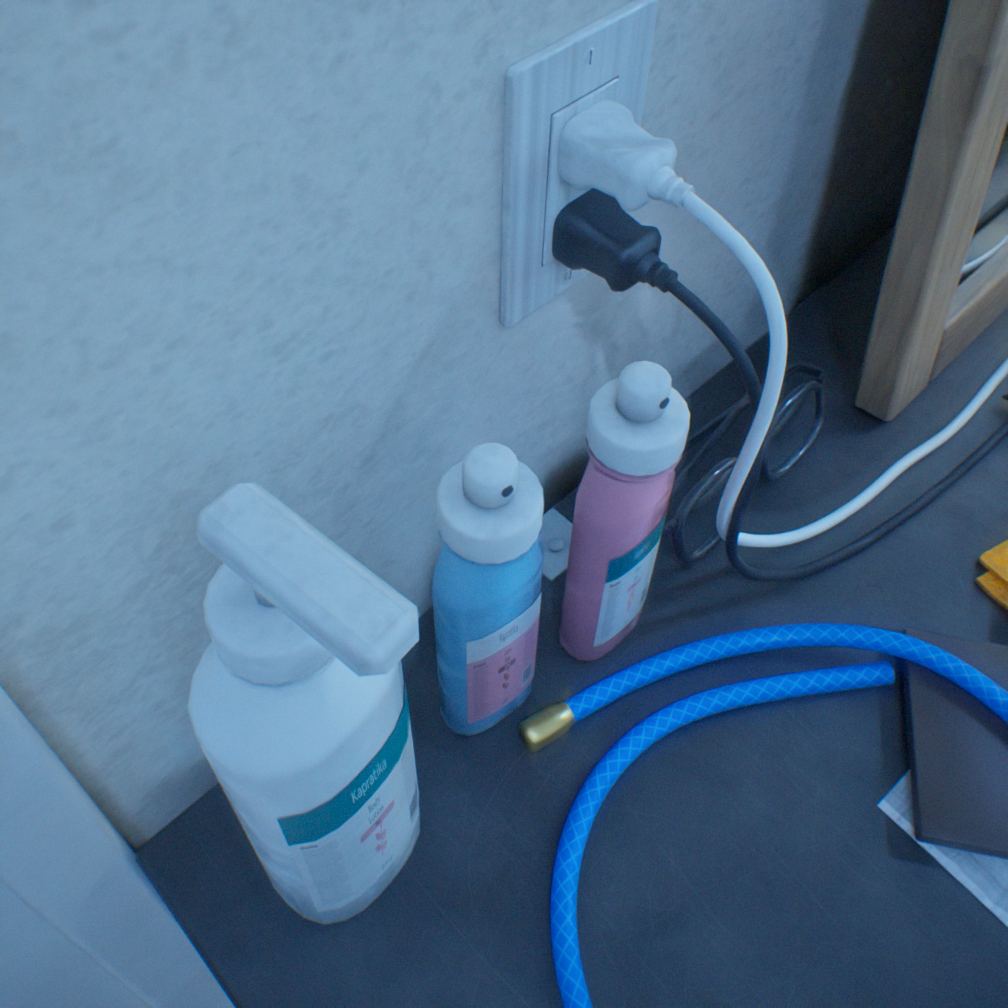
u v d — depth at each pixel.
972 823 0.387
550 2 0.318
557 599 0.464
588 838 0.396
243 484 0.232
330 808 0.292
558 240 0.382
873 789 0.408
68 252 0.245
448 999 0.360
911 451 0.513
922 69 0.575
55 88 0.219
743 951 0.370
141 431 0.297
